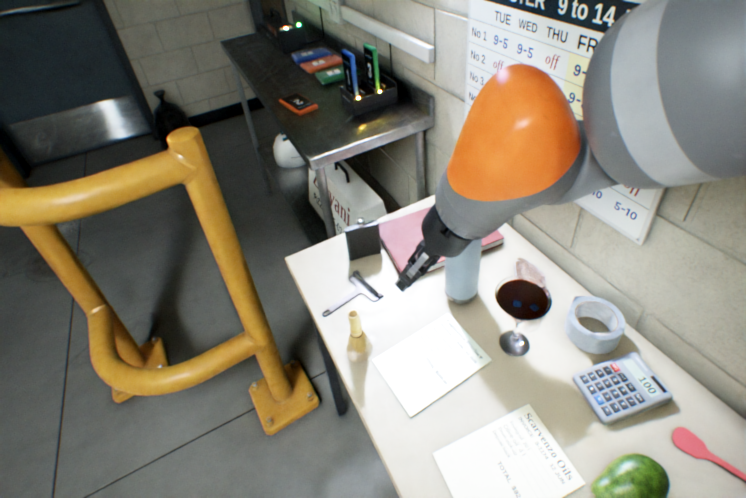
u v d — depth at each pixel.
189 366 1.355
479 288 1.025
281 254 2.345
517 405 0.802
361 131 1.324
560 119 0.418
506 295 0.827
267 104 1.554
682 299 0.780
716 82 0.251
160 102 3.254
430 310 0.990
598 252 0.925
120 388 1.356
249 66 1.885
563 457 0.723
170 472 1.526
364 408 0.827
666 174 0.310
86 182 0.943
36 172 3.331
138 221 2.710
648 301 0.849
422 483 0.718
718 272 0.705
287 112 1.483
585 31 0.761
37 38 3.024
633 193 0.782
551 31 0.826
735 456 0.706
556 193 0.477
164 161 0.998
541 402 0.802
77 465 1.579
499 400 0.813
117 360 1.406
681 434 0.734
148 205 2.837
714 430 0.738
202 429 1.635
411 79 1.413
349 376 0.882
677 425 0.749
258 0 3.251
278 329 1.962
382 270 1.101
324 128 1.364
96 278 2.342
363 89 1.467
